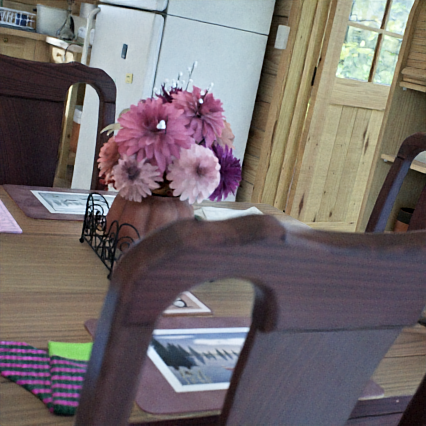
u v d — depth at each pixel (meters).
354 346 0.647
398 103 2.363
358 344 0.648
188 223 0.503
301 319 0.573
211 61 3.571
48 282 1.038
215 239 0.498
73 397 0.729
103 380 0.519
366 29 3.818
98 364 0.518
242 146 3.814
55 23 5.330
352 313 0.598
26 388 0.741
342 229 4.198
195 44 3.500
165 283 0.494
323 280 0.563
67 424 0.696
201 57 3.538
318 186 3.967
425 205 1.661
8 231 1.219
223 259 0.507
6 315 0.905
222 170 1.113
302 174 3.838
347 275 0.573
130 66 3.557
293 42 3.619
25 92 1.596
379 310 0.612
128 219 1.125
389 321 0.625
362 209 2.439
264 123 3.812
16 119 1.595
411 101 2.389
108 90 1.711
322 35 3.694
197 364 0.864
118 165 1.047
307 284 0.557
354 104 3.930
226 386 0.824
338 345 0.635
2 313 0.908
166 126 1.035
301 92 3.716
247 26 3.613
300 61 3.669
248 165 3.925
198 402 0.776
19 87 1.587
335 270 0.564
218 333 0.966
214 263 0.505
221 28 3.544
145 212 1.122
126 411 0.544
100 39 3.909
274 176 3.805
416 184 2.519
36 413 0.704
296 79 3.690
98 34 3.937
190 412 0.757
